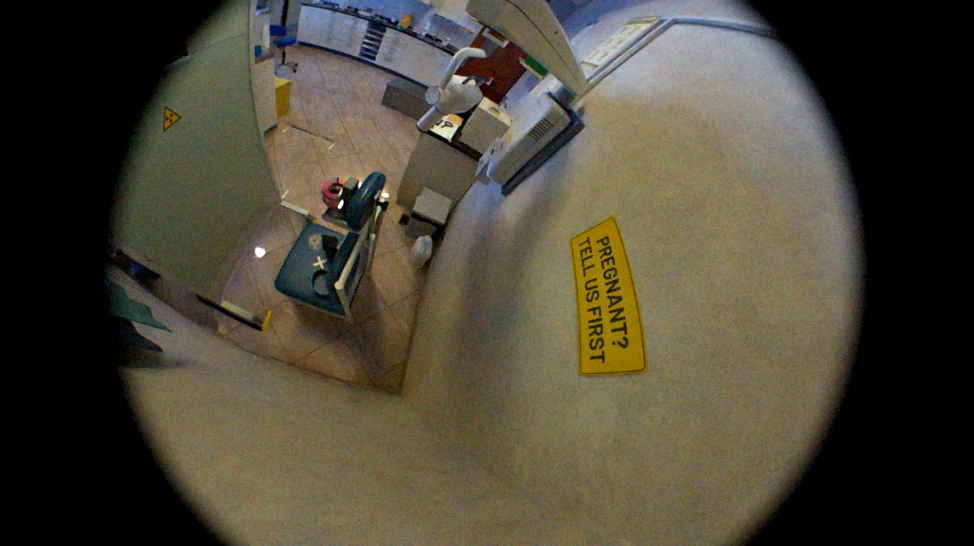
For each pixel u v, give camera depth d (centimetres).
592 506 15.8
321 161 139.8
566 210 48.4
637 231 29.7
